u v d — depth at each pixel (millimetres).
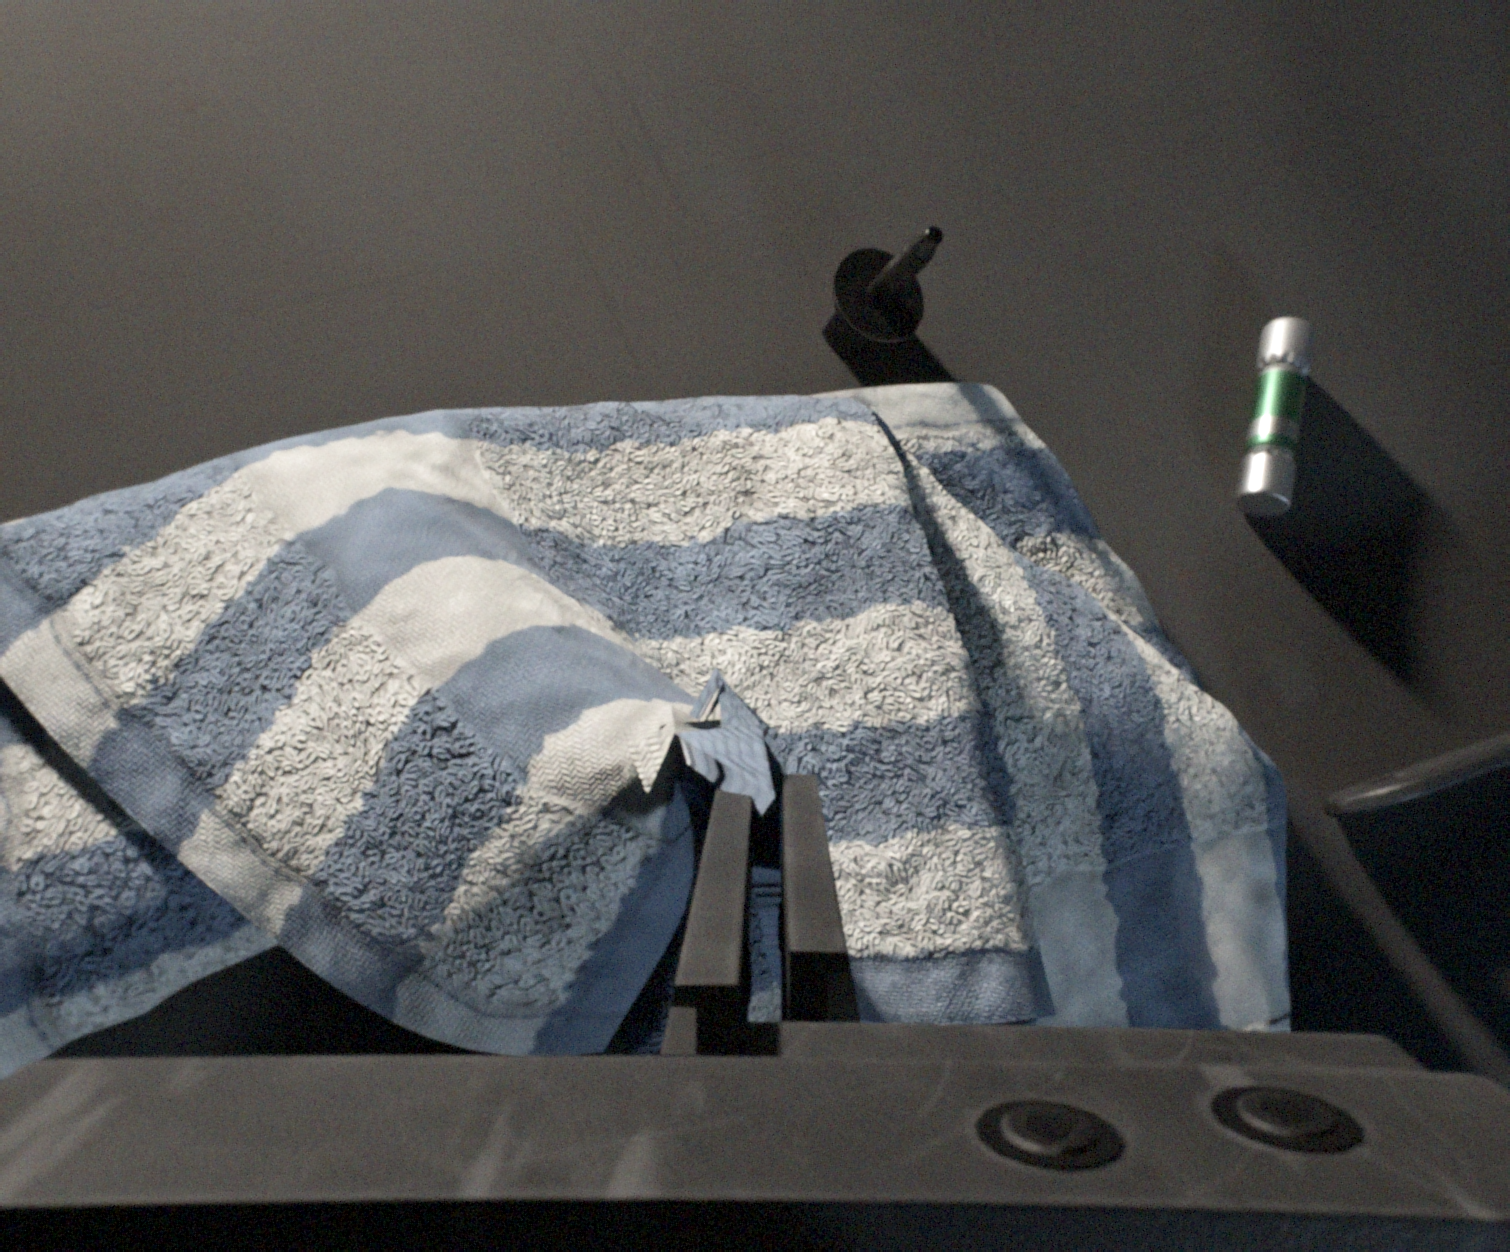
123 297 245
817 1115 79
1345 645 338
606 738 176
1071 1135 76
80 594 213
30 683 209
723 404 260
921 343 311
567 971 189
